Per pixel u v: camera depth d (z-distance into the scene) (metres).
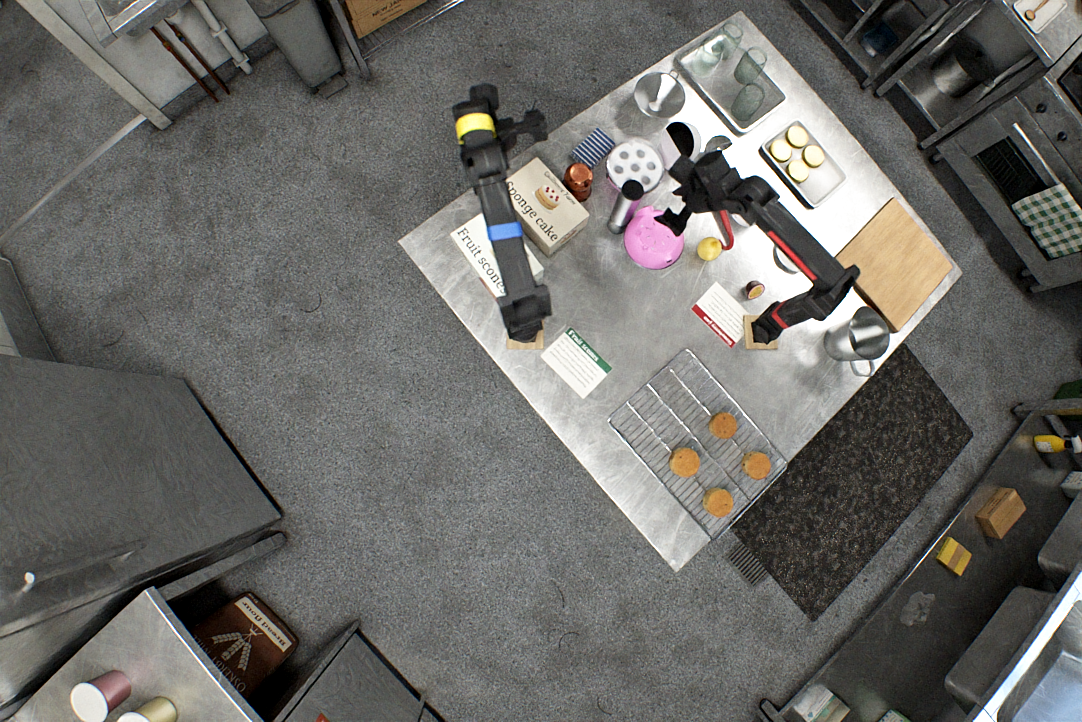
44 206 1.908
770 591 2.252
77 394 1.221
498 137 0.972
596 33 2.513
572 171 1.325
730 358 1.432
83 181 1.962
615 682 2.078
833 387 1.474
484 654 2.007
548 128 2.392
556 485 2.163
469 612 2.024
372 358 2.107
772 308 1.308
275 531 1.933
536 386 1.329
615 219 1.333
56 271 1.887
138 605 1.063
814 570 2.294
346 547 1.977
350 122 2.232
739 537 2.262
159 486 1.326
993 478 2.350
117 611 1.108
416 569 2.013
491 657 2.010
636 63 2.525
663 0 2.613
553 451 2.182
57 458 1.012
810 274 1.027
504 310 0.890
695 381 1.405
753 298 1.461
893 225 1.567
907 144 2.749
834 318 1.506
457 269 1.338
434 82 2.329
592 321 1.380
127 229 1.980
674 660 2.134
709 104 1.540
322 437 2.024
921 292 1.550
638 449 1.351
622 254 1.422
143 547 1.052
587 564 2.136
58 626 0.835
